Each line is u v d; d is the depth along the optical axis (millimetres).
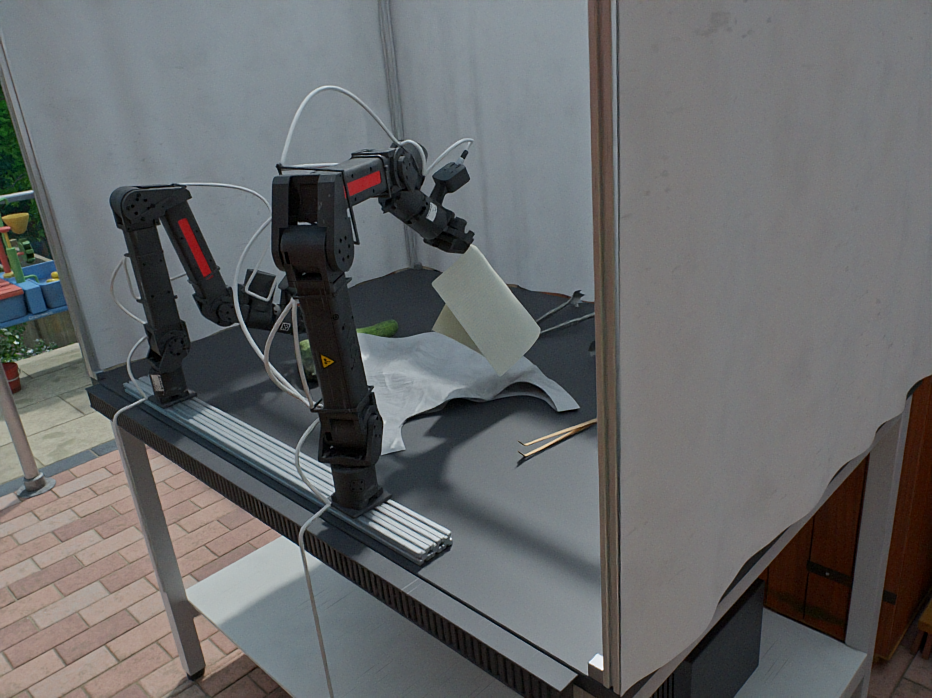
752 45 666
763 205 759
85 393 3813
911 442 1588
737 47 641
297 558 2047
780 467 943
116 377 1673
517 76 1810
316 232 929
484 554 1001
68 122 1561
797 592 1905
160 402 1462
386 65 2069
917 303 1187
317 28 1919
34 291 3719
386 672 1651
